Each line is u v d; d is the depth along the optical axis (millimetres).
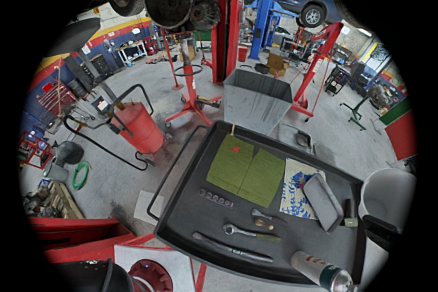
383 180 63
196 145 1443
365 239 202
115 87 2492
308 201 340
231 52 1498
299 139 1507
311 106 1969
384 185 64
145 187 1175
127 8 581
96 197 1059
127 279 99
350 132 1677
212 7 463
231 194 364
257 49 2865
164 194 1148
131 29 2743
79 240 515
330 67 4716
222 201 338
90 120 1812
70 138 1578
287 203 342
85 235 581
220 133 480
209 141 458
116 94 2250
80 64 2053
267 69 2418
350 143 1525
